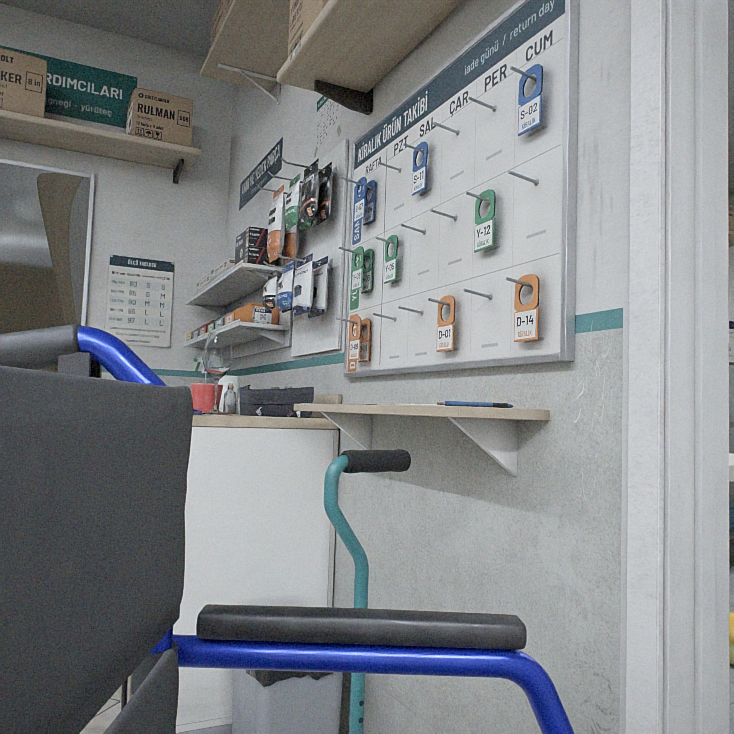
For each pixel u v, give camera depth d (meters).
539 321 1.109
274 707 1.466
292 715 1.484
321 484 1.837
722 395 0.935
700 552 0.887
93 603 0.314
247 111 3.062
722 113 0.963
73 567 0.290
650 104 0.932
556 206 1.088
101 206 3.052
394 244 1.562
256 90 2.939
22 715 0.249
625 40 0.999
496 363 1.203
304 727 1.496
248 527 1.743
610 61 1.024
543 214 1.116
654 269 0.909
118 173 3.091
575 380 1.050
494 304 1.225
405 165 1.577
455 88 1.394
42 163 2.953
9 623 0.238
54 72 2.987
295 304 1.931
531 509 1.125
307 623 0.538
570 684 1.019
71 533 0.287
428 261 1.452
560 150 1.088
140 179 3.132
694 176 0.931
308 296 1.875
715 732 0.880
